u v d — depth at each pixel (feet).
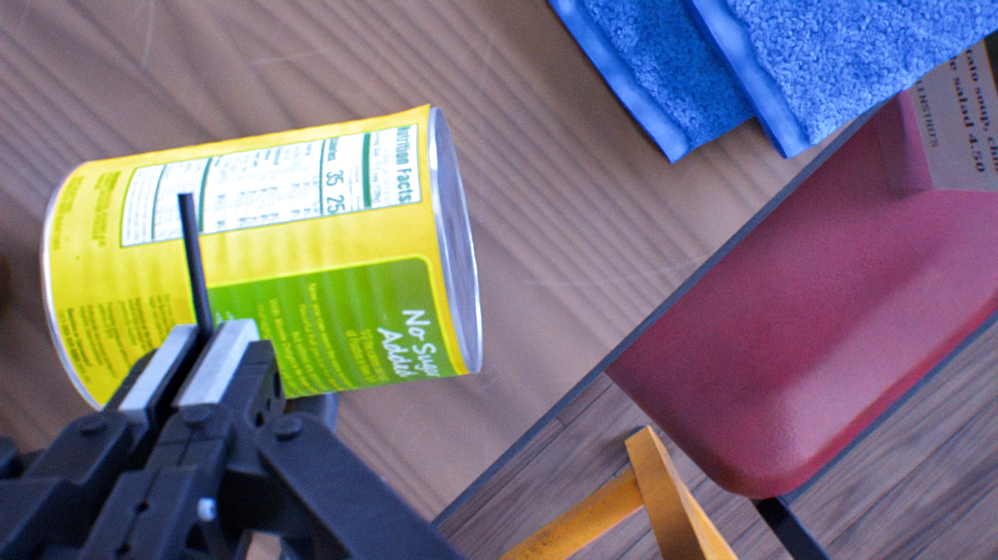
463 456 0.963
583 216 0.927
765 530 3.500
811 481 2.110
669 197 0.922
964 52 1.542
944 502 3.459
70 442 0.513
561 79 0.911
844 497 3.472
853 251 1.869
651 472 2.952
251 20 0.916
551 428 3.483
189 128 0.932
